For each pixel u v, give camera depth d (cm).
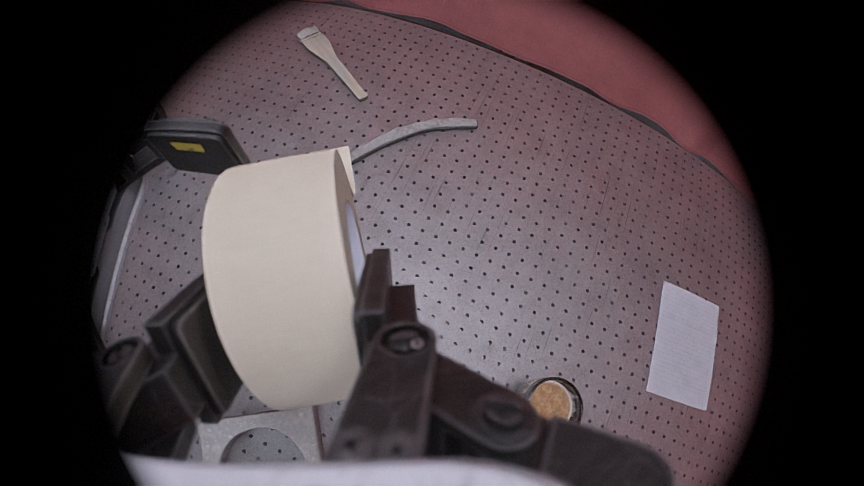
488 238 50.5
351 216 12.3
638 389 47.7
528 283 49.6
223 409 7.3
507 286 49.2
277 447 41.9
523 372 46.8
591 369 47.7
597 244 52.0
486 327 47.7
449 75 56.8
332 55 54.6
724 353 50.4
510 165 53.6
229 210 7.0
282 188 7.4
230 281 6.8
